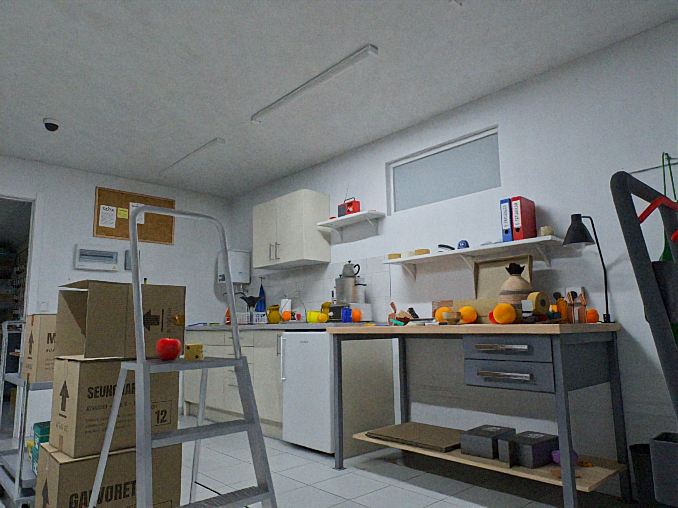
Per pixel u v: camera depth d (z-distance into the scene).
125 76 2.929
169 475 1.945
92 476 1.767
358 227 4.054
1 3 2.272
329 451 3.205
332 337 3.326
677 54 2.440
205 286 5.350
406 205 3.774
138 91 3.115
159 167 4.576
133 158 4.327
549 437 2.511
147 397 1.343
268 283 4.970
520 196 2.772
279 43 2.610
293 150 4.186
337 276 4.188
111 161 4.397
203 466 3.098
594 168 2.687
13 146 4.013
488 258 3.125
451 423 3.227
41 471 1.929
